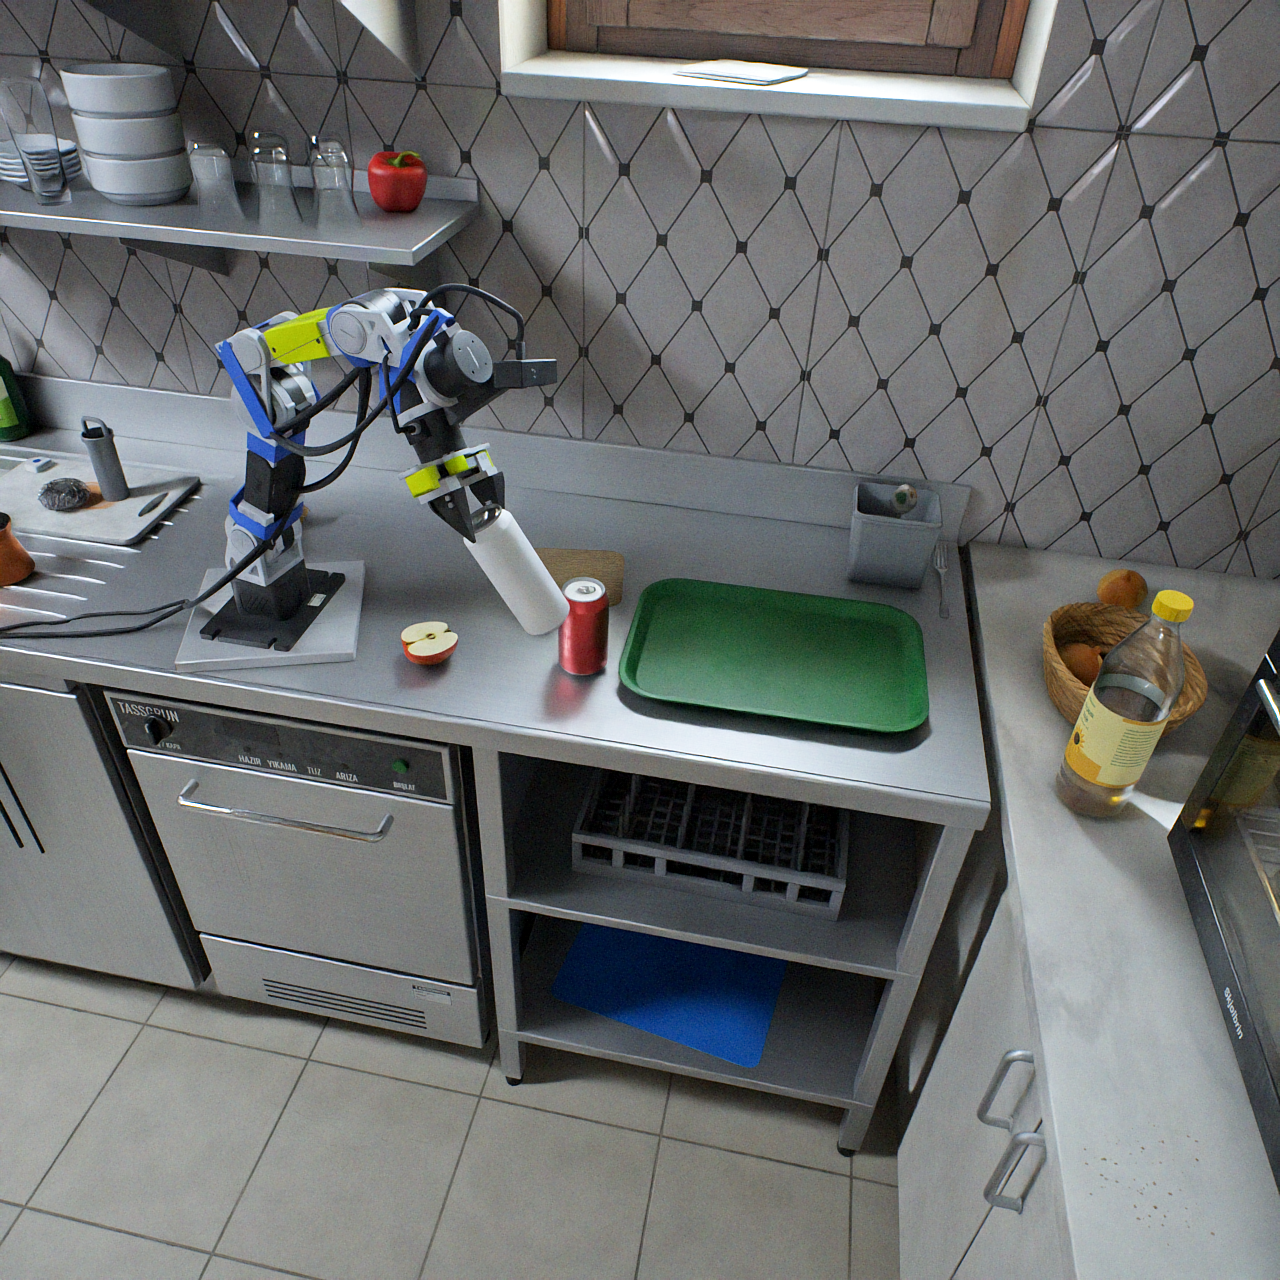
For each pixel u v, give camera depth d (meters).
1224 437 1.430
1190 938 0.987
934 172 1.301
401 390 1.027
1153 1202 0.782
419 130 1.396
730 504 1.636
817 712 1.239
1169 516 1.517
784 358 1.488
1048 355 1.410
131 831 1.503
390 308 1.012
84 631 1.316
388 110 1.389
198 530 1.546
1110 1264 0.745
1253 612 1.463
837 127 1.292
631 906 1.434
